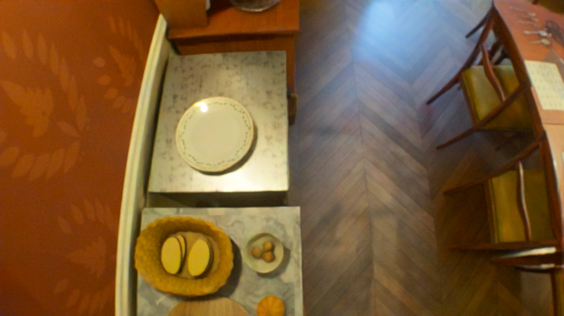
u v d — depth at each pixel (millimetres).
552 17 1331
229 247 709
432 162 1801
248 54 1007
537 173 1307
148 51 887
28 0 354
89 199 593
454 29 2179
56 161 487
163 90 961
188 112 887
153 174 863
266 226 797
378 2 2252
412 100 1947
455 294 1535
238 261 766
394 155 1816
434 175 1773
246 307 726
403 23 2180
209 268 748
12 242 345
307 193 1736
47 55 442
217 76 977
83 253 551
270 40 1076
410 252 1622
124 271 689
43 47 426
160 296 730
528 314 1457
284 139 902
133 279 754
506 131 1480
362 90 1968
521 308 1477
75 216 538
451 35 2155
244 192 865
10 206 352
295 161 1801
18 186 377
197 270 723
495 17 1083
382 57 2062
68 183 523
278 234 790
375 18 2190
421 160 1806
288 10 1027
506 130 1467
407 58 2064
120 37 714
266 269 730
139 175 838
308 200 1722
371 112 1913
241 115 889
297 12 1024
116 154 716
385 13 2211
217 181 858
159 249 758
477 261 1594
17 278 340
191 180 858
